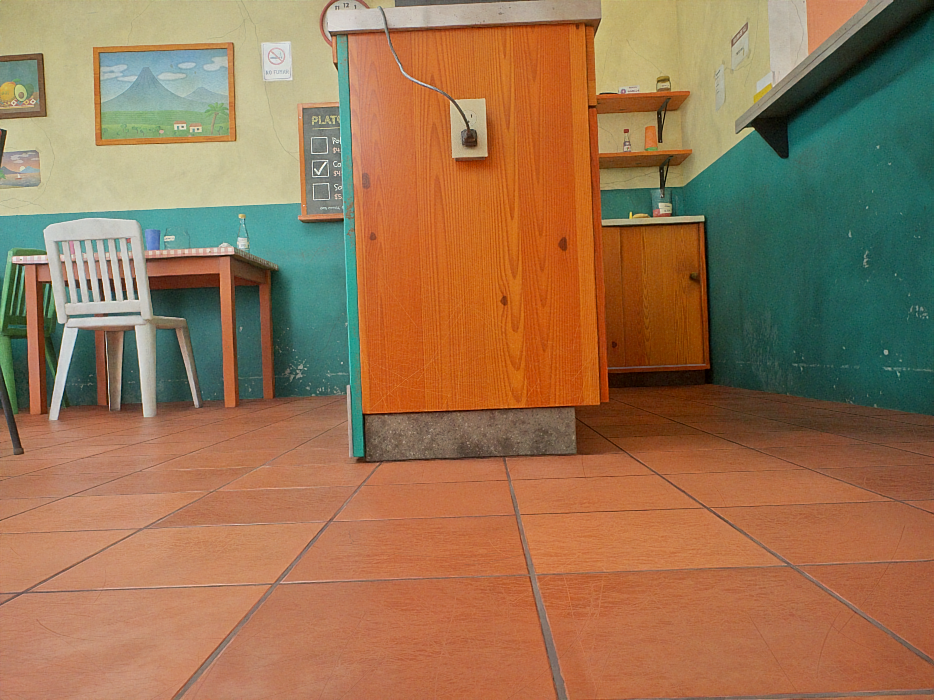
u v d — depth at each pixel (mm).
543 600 613
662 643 515
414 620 579
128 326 3036
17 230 4024
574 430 1442
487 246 1435
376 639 543
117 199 4016
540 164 1434
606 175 3976
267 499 1103
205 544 846
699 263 3609
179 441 1967
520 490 1094
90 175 4019
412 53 1438
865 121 2122
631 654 499
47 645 557
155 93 4010
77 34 4022
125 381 4014
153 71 4010
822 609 568
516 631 548
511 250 1434
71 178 4021
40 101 4008
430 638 541
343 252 3997
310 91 4001
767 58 2794
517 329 1434
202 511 1034
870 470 1143
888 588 609
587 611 583
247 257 3455
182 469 1449
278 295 4002
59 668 514
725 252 3347
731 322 3305
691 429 1775
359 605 619
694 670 471
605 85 3977
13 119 4026
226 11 4009
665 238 3610
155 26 4015
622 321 3592
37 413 3333
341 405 3151
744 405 2371
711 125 3470
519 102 1435
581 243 1432
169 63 4009
